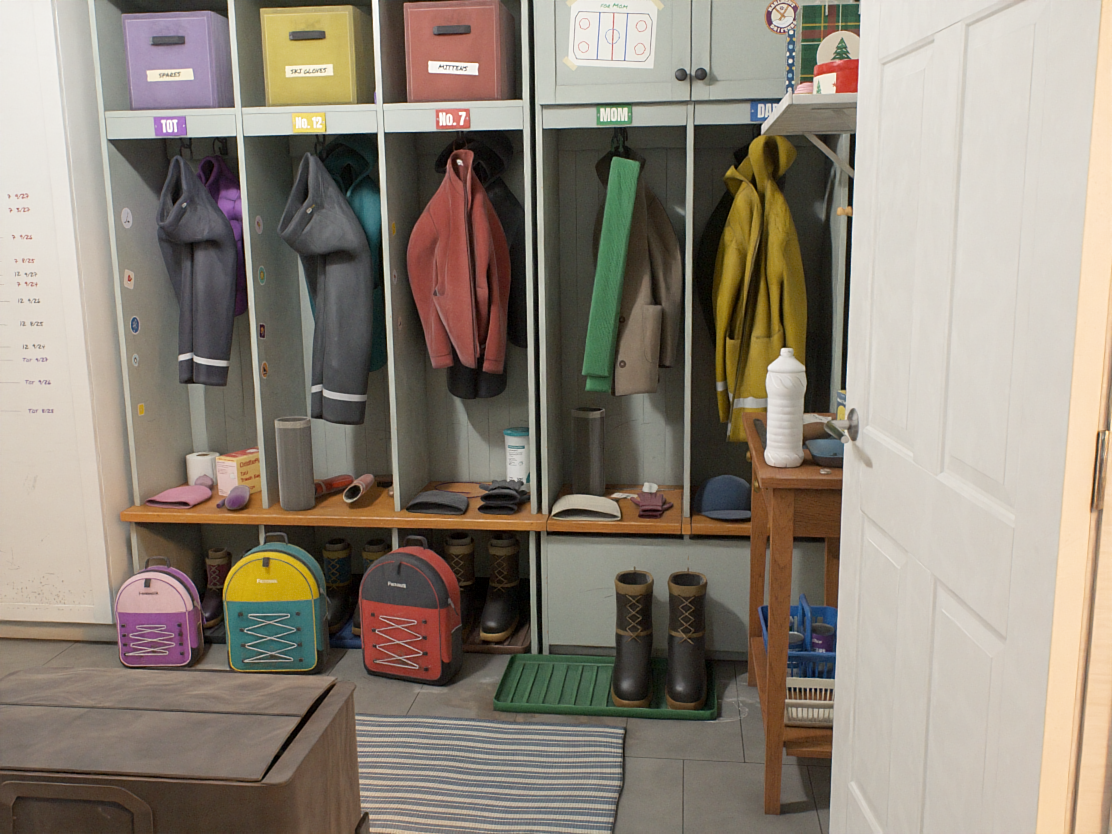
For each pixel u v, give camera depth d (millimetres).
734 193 3098
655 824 2332
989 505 1377
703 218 3351
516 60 3329
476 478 3606
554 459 3333
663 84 2897
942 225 1515
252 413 3661
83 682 2139
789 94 2043
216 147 3480
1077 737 1238
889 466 1764
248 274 3165
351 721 2101
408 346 3328
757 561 2935
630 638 2967
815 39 2324
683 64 2881
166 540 3527
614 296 3081
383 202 3074
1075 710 1233
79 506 3254
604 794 2434
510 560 3438
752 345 3009
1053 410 1194
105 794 1769
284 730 1901
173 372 3564
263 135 3092
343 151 3328
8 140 3059
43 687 2102
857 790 2000
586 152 3356
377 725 2786
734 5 2842
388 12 3072
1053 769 1240
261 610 3067
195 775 1776
